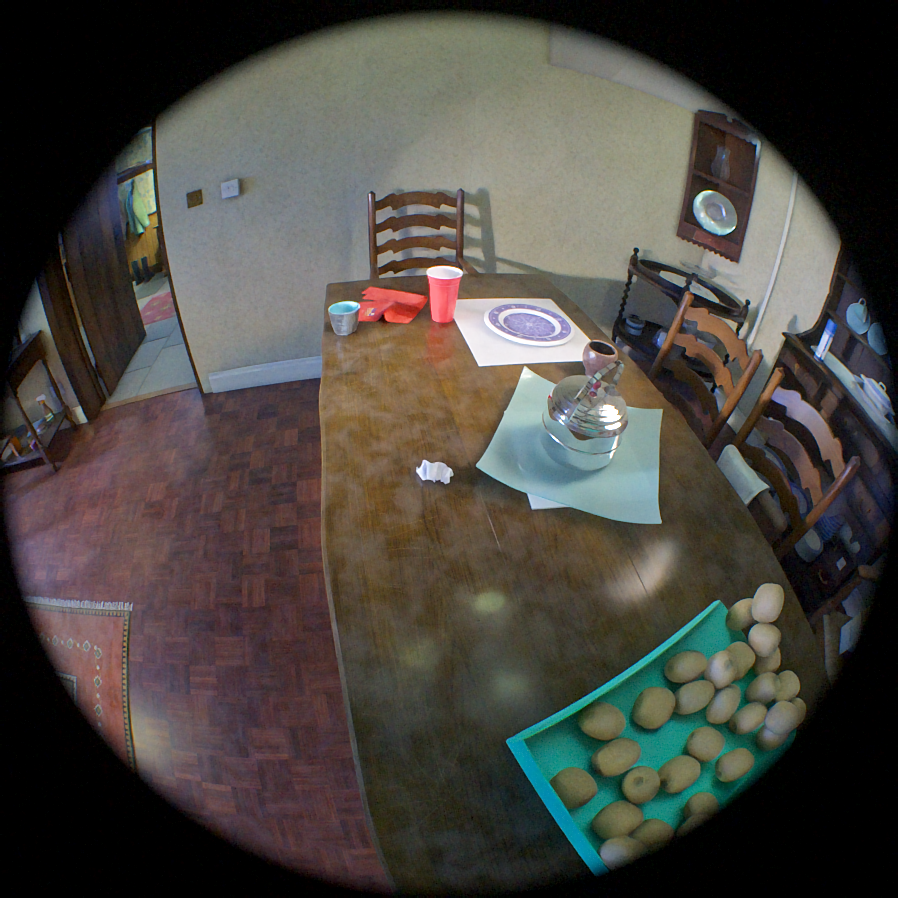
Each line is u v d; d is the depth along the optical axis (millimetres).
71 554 1250
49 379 1526
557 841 307
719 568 612
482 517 686
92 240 1552
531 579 606
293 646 1192
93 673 899
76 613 1053
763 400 873
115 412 1982
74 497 1484
